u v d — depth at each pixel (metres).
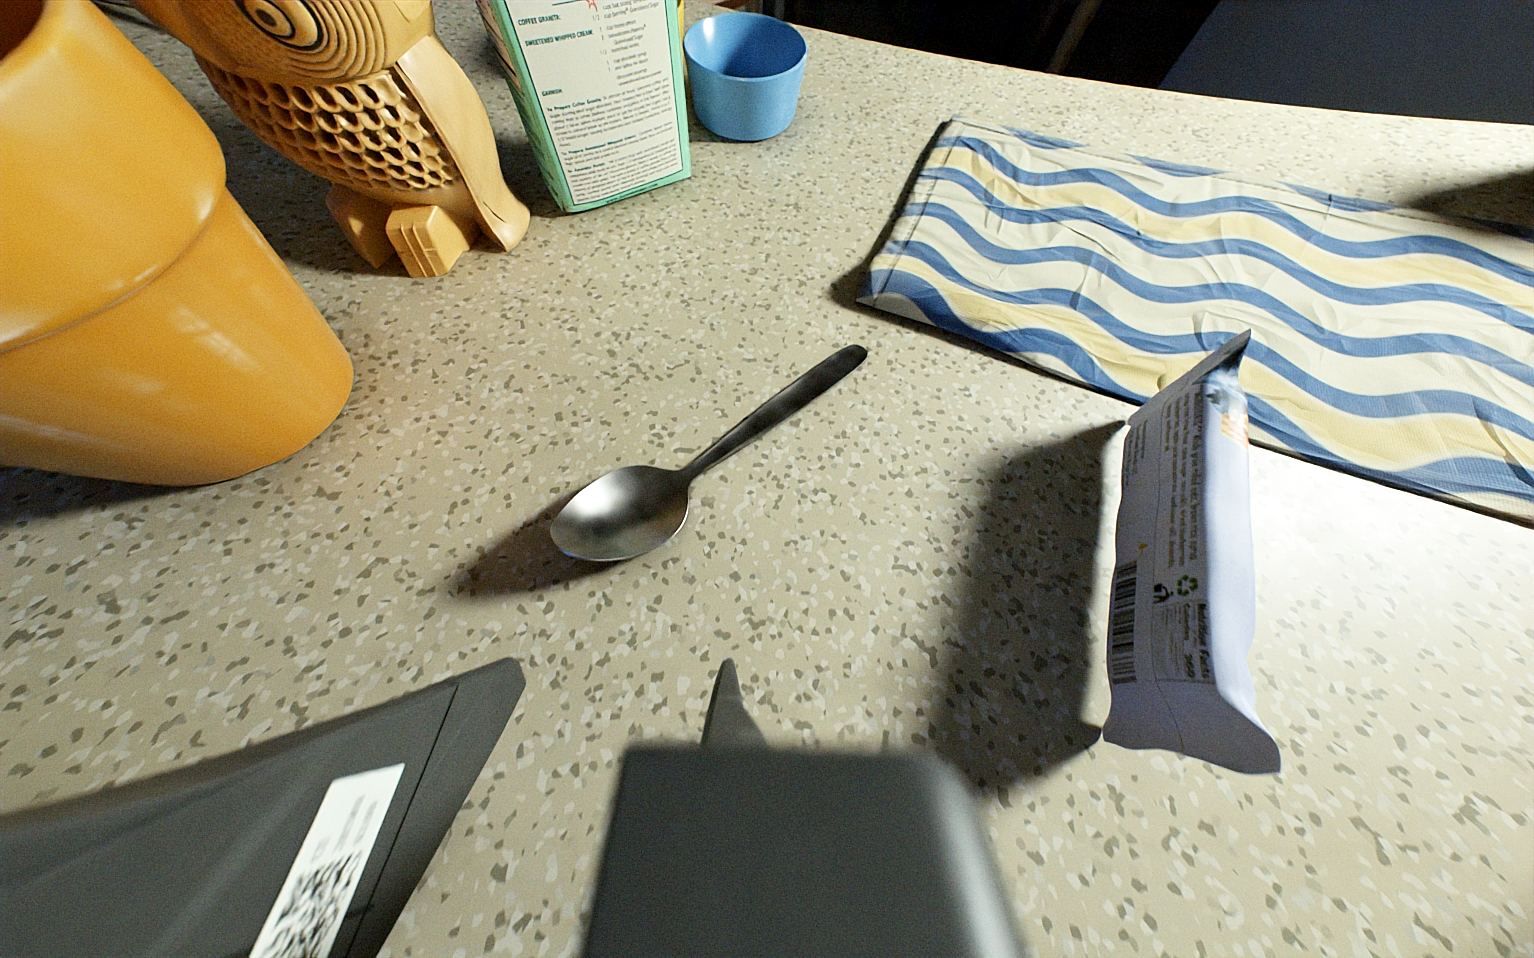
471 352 0.251
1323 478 0.238
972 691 0.186
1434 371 0.266
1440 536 0.227
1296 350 0.271
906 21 2.445
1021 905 0.159
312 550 0.200
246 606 0.190
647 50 0.259
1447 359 0.270
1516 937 0.166
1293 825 0.174
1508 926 0.167
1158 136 0.372
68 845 0.058
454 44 0.389
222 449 0.194
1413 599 0.213
